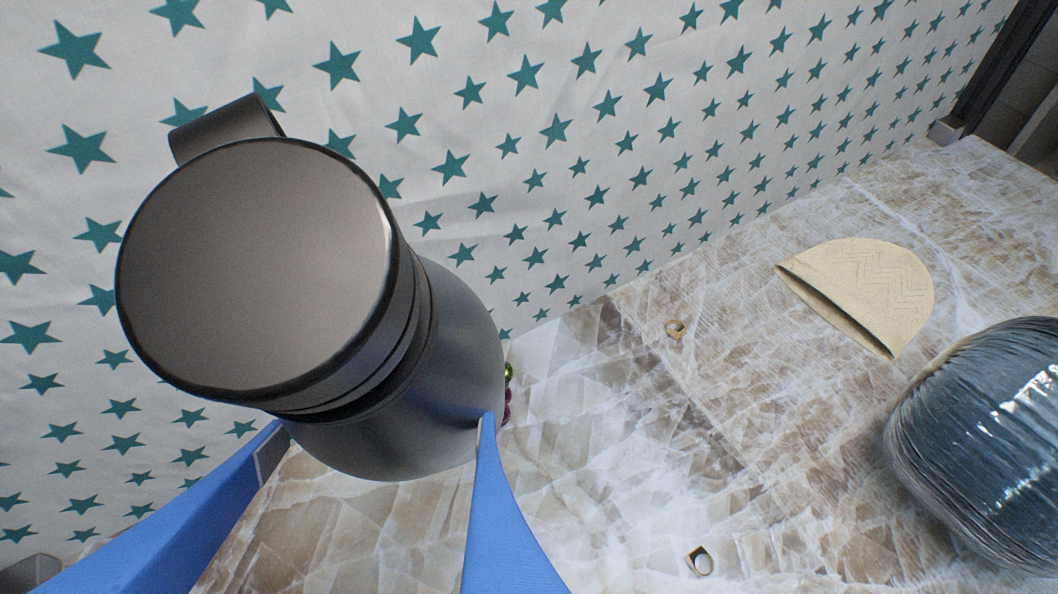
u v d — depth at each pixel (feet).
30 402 1.425
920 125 3.018
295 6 1.109
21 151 1.038
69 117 1.042
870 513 1.884
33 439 1.509
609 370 2.295
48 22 0.930
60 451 1.587
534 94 1.564
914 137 3.089
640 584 1.788
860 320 2.291
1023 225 2.685
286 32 1.134
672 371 2.277
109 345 1.430
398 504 1.992
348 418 0.374
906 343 2.257
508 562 0.357
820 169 2.773
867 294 2.359
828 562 1.796
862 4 2.022
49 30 0.938
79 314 1.328
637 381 2.256
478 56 1.394
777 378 2.231
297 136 1.301
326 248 0.284
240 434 1.942
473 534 0.388
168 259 0.279
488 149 1.618
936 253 2.600
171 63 1.067
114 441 1.667
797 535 1.854
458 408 0.514
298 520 1.972
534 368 2.320
